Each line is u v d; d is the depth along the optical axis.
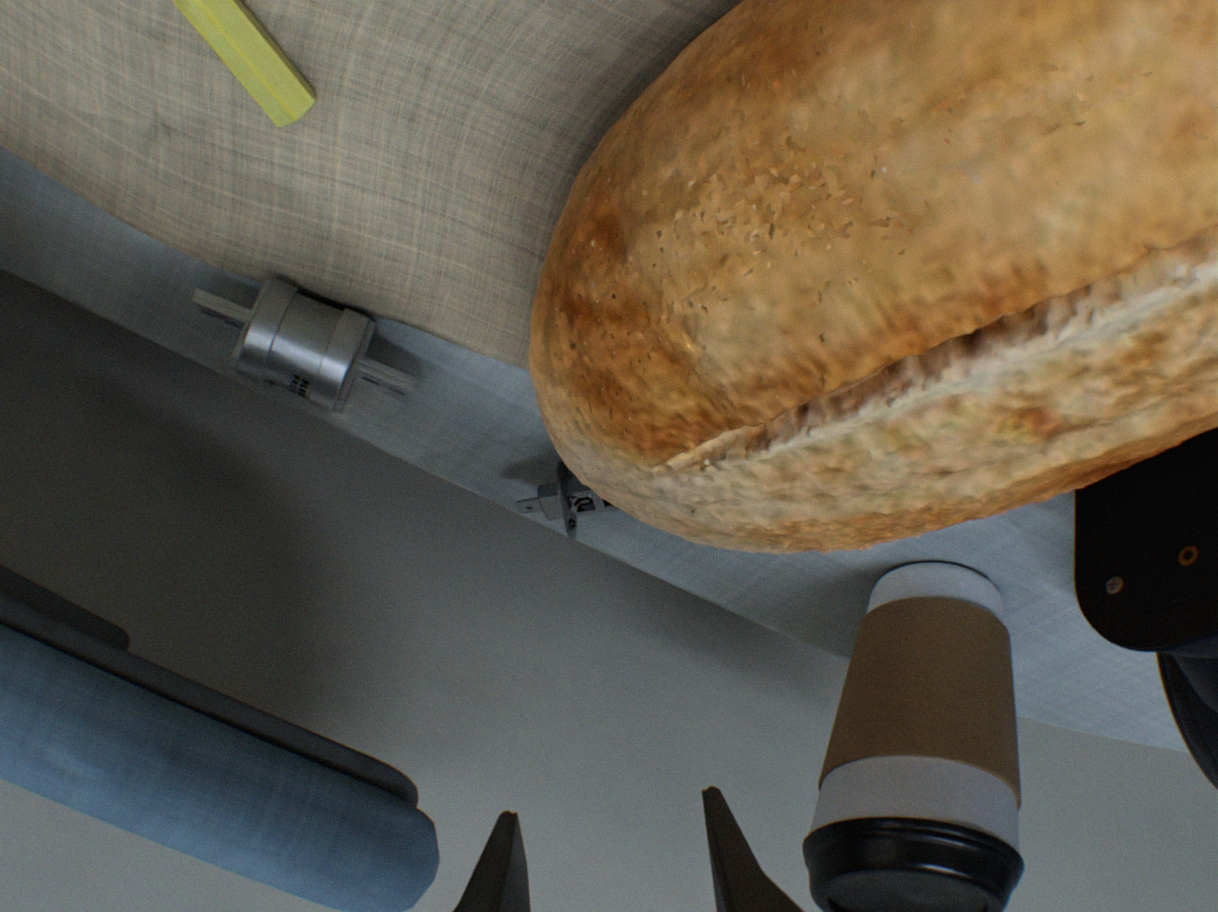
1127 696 0.469
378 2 0.291
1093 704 0.478
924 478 0.252
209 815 0.320
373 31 0.299
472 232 0.346
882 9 0.206
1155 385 0.220
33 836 0.375
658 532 0.443
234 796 0.321
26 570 0.412
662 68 0.290
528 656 0.485
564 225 0.276
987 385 0.224
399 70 0.306
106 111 0.336
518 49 0.295
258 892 0.400
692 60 0.246
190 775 0.318
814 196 0.215
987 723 0.382
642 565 0.462
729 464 0.262
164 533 0.440
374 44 0.302
